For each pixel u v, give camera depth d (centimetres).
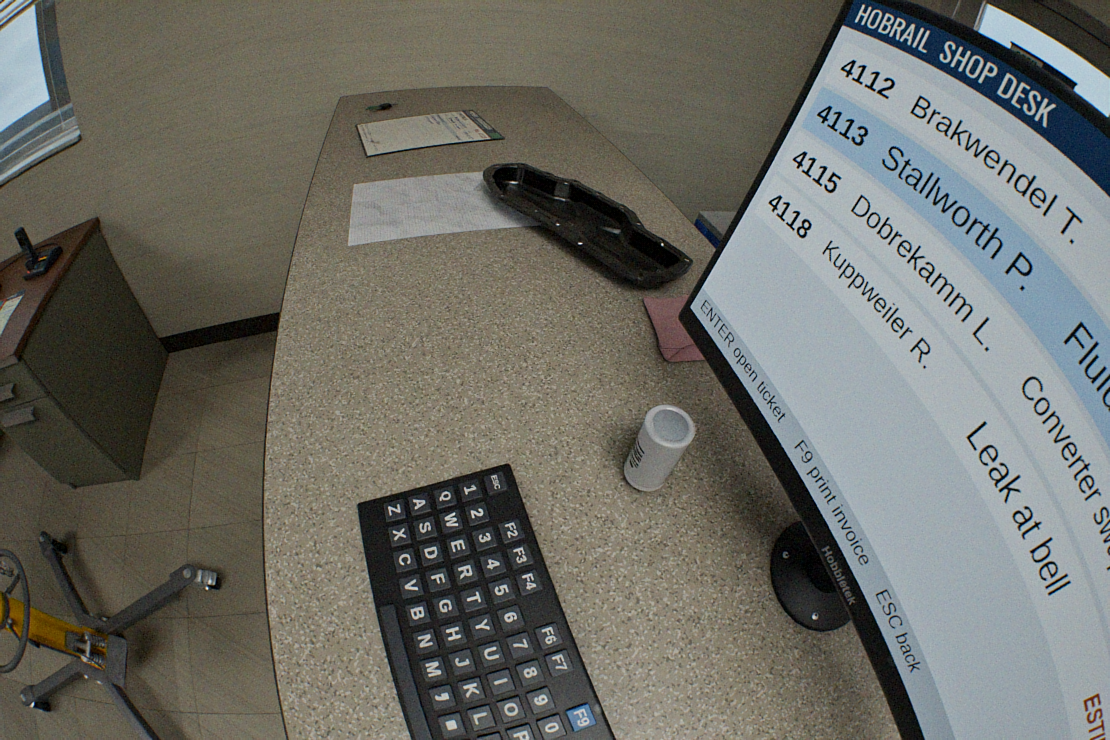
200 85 82.7
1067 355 10.6
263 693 83.0
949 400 16.8
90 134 70.5
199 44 73.0
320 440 38.3
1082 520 9.3
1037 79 8.6
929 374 17.8
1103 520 8.2
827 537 24.2
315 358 44.3
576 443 42.4
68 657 61.3
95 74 58.1
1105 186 7.1
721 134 159.6
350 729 23.2
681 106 145.1
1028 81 9.1
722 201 189.9
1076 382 10.2
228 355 152.7
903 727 16.3
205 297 138.1
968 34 11.0
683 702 27.9
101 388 95.7
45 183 68.9
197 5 63.5
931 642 16.2
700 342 35.1
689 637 31.6
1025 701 9.4
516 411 43.8
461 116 96.6
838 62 19.0
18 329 56.8
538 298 55.2
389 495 35.1
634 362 50.4
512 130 93.6
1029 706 9.0
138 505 105.3
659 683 28.9
